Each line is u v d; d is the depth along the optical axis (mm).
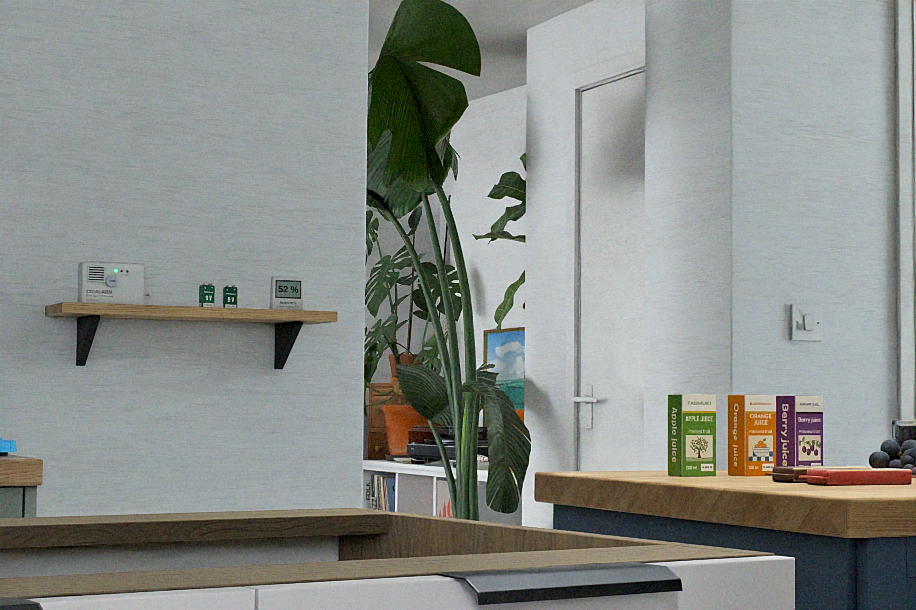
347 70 3512
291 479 3411
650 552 1135
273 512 1518
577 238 5305
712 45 4002
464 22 4261
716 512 1873
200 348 3344
